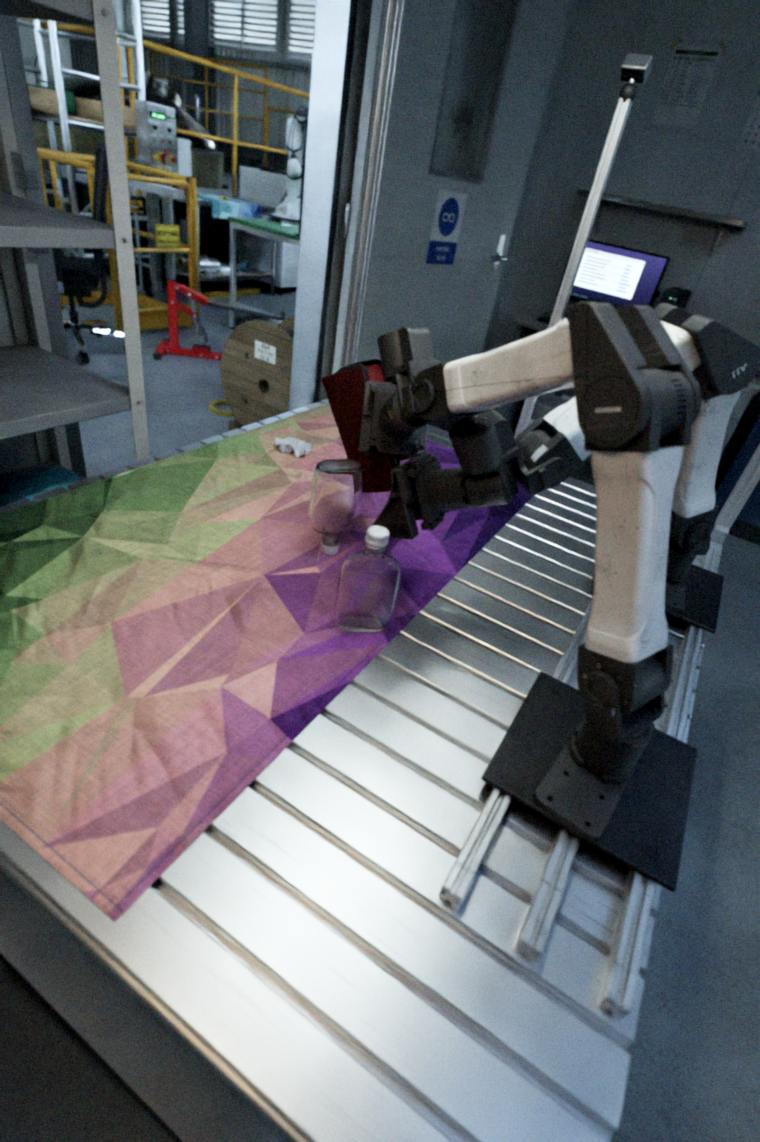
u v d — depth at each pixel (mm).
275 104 10027
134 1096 769
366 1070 400
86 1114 885
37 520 856
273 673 686
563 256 3264
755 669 2103
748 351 689
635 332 505
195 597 774
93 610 722
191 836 511
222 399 3388
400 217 2121
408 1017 429
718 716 1862
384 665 730
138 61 4177
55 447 1472
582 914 514
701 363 697
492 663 768
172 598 765
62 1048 942
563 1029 440
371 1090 392
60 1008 800
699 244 2916
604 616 545
